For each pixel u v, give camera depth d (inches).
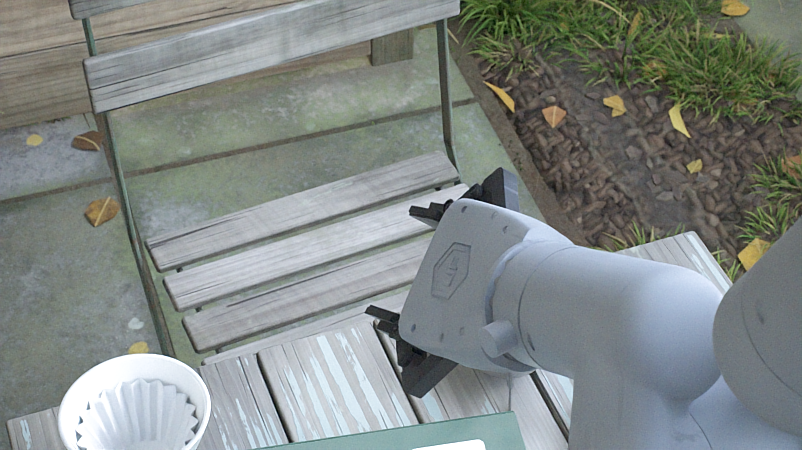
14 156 97.04
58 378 84.44
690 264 52.43
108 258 90.81
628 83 102.25
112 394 45.59
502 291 35.53
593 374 32.44
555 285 33.96
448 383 48.73
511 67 103.59
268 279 65.22
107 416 45.62
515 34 105.77
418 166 70.08
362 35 65.29
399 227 67.32
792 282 26.21
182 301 64.20
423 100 101.02
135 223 92.95
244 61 63.56
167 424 46.26
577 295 33.13
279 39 63.72
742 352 27.78
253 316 63.63
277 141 98.28
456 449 46.01
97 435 45.49
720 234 92.56
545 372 49.06
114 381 45.65
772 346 27.03
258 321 63.44
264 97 101.15
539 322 34.12
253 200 94.30
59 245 91.55
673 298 31.71
